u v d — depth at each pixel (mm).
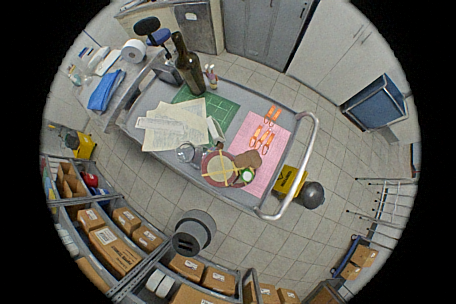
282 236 1163
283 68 1389
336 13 413
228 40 1337
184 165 471
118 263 486
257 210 393
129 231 931
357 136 1319
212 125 401
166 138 490
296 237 1151
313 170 1273
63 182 643
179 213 1239
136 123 509
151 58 523
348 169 1252
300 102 1413
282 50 1138
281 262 1099
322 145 1316
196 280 791
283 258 1109
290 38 936
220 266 1061
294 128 482
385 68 461
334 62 857
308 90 1443
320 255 1076
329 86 1169
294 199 1047
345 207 1170
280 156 465
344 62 775
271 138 473
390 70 568
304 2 495
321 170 1269
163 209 1248
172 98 522
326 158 1289
